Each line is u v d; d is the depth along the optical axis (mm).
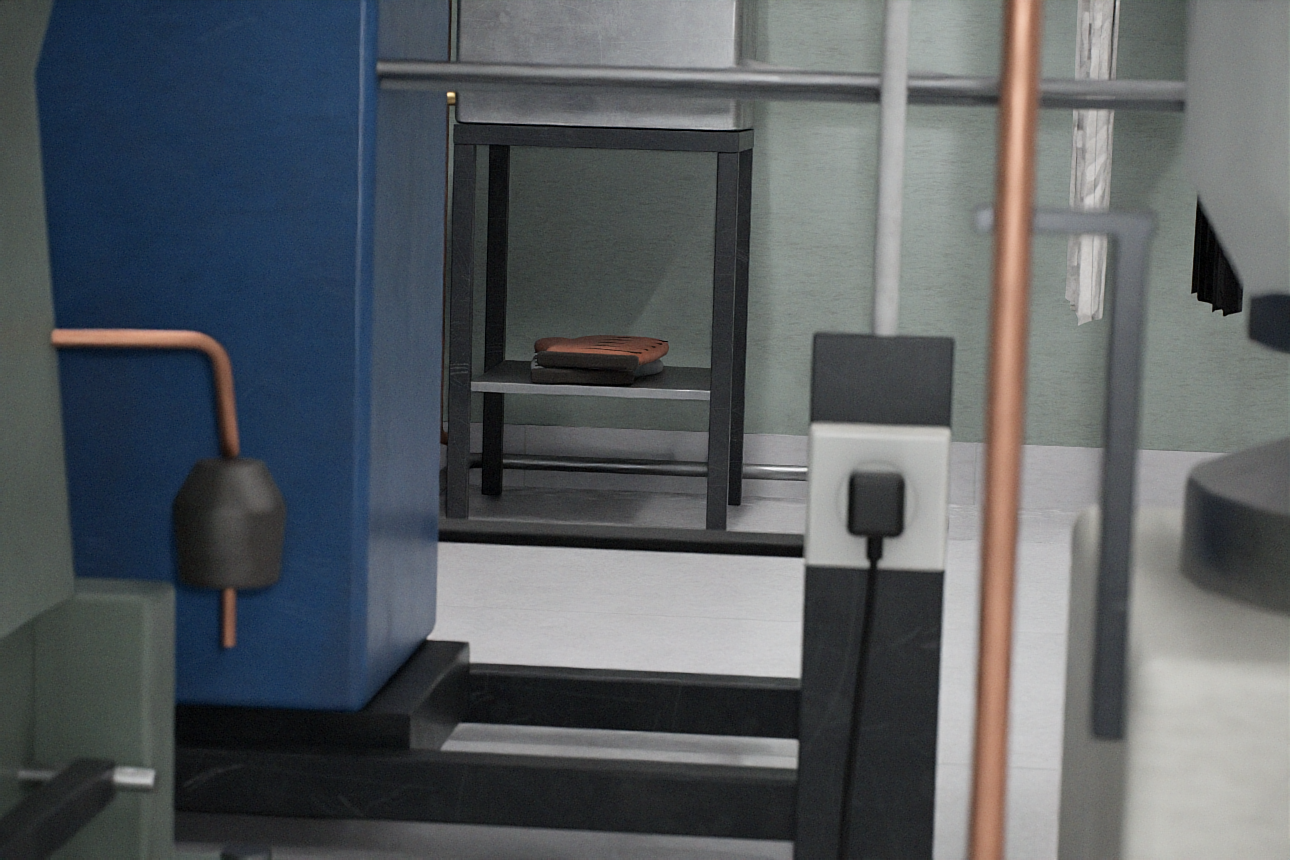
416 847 2092
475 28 3510
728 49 3484
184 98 2019
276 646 2058
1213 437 3883
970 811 1143
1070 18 3838
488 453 3871
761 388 3934
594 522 3664
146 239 2033
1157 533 1498
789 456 3932
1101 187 3412
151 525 2056
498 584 3193
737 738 2472
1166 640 1202
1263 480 1318
